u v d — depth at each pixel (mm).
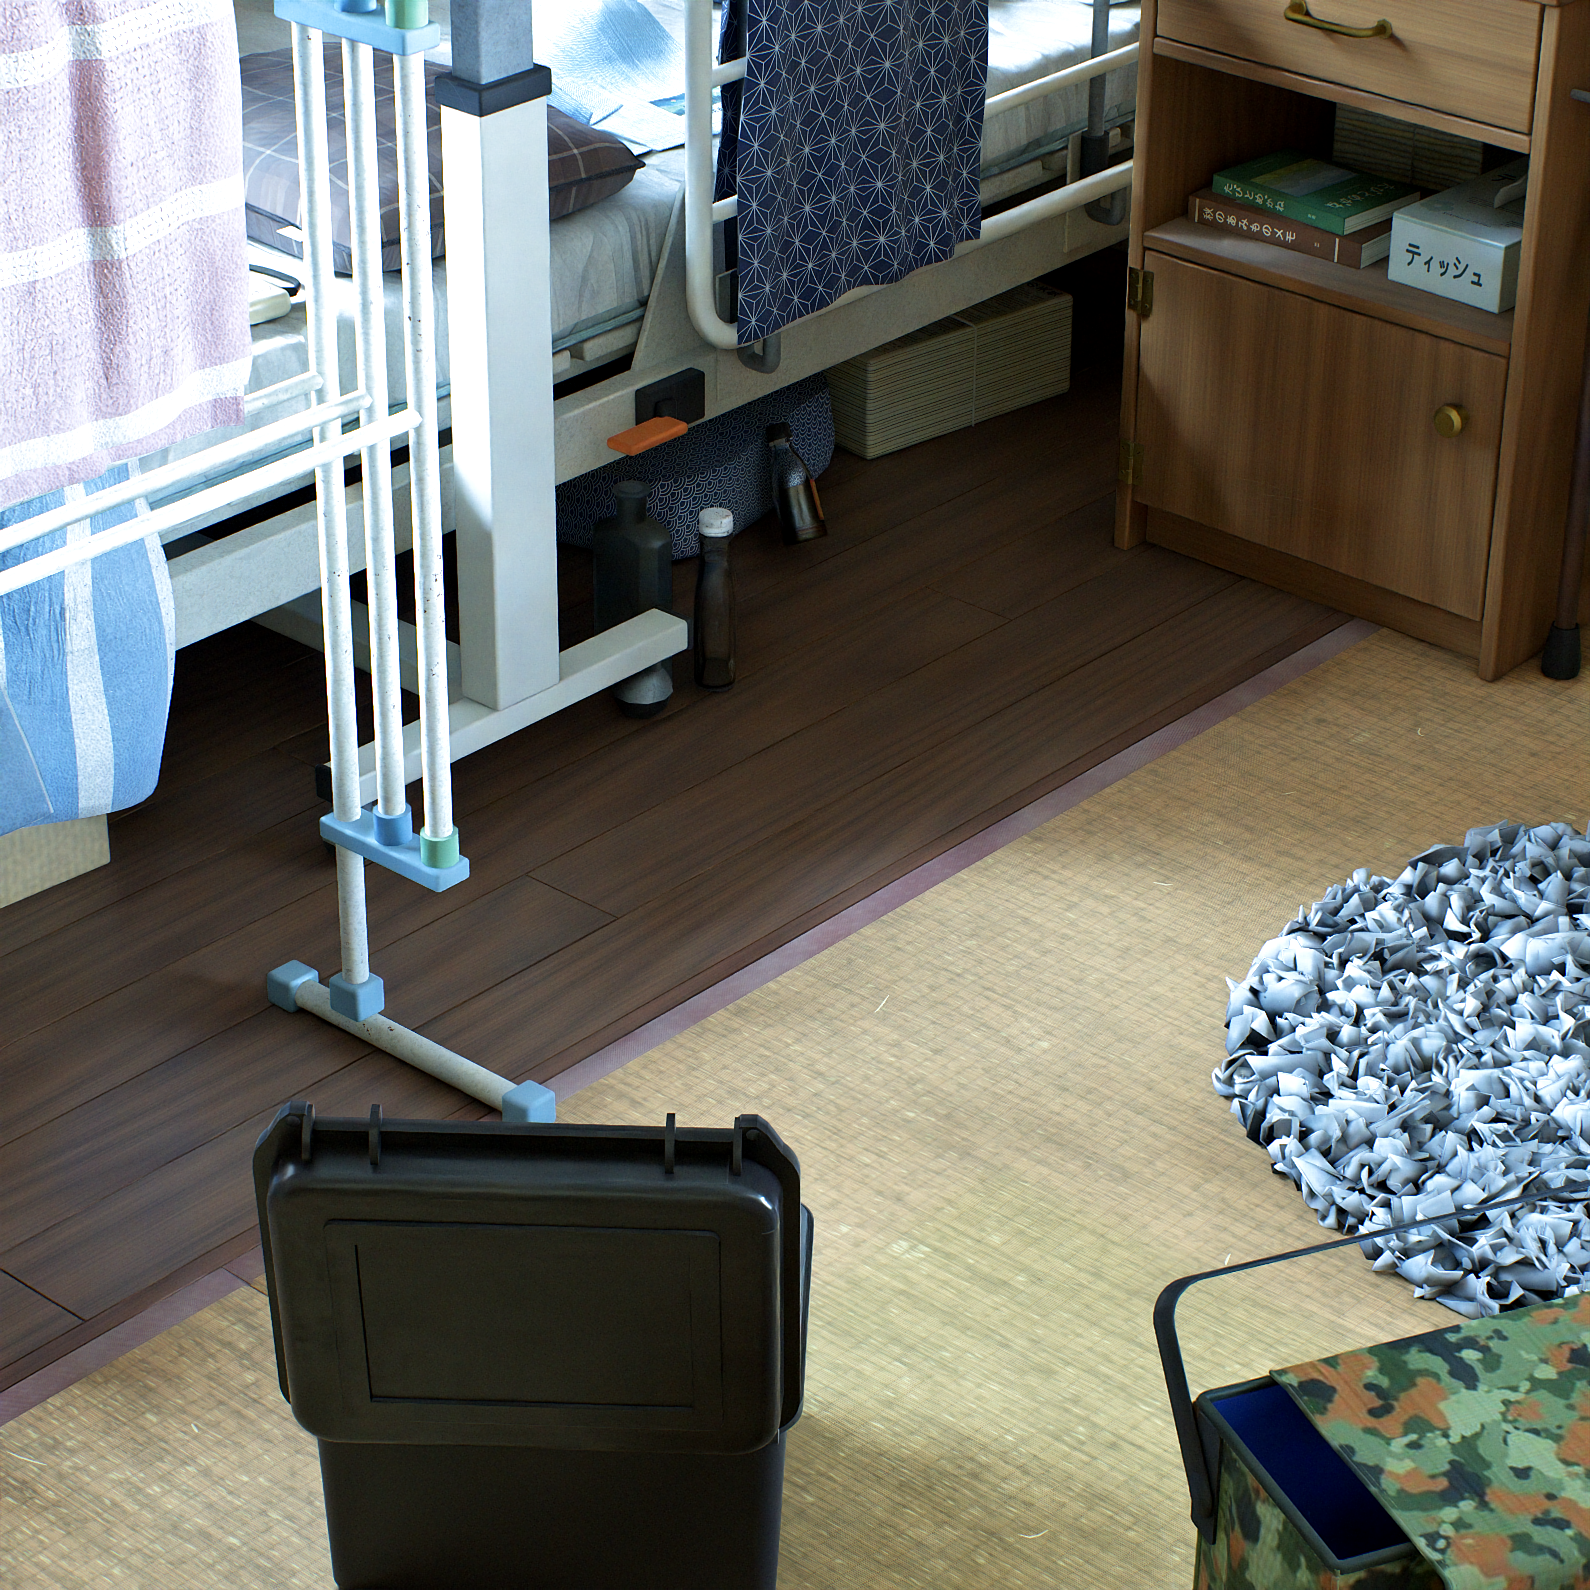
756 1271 2143
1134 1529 2442
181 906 3090
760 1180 2123
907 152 3402
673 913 3088
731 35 3268
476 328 3029
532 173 3002
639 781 3274
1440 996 2953
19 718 2907
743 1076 2885
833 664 3463
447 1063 2857
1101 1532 2440
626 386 3332
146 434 2418
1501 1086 2833
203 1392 2554
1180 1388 2090
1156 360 3562
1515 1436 2048
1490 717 3391
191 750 3314
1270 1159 2799
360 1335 2185
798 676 3442
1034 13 3796
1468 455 3371
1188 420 3562
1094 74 3590
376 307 2615
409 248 2561
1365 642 3513
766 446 3678
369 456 2665
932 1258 2690
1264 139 3619
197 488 3038
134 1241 2698
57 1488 2468
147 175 2350
